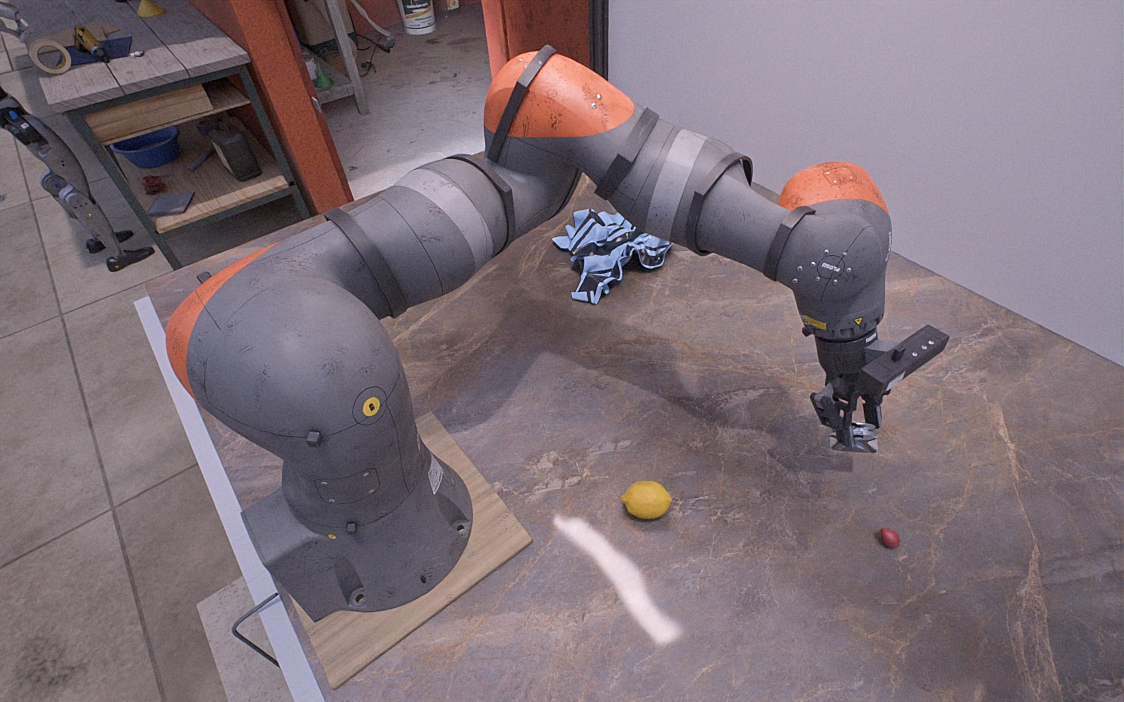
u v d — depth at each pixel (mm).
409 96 3987
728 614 757
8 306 2589
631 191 702
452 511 817
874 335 735
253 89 2388
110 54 2307
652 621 754
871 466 901
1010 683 693
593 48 1654
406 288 647
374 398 541
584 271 1202
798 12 1177
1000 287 1123
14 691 1519
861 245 622
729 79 1385
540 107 679
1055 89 914
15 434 2097
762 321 1128
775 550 814
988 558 797
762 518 848
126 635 1606
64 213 3102
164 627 1618
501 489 894
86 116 2136
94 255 2833
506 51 2812
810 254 635
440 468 802
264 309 512
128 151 2703
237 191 2641
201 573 1721
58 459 2016
